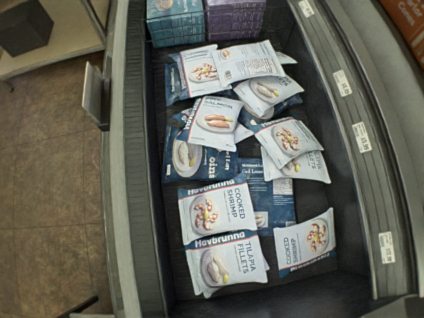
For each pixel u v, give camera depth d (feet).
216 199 2.481
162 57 3.406
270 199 2.561
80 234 4.093
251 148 2.909
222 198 2.469
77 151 4.541
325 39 1.964
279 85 2.755
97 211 4.211
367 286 1.735
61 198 4.282
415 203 1.318
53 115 4.792
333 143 2.483
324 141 2.688
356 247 2.159
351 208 2.239
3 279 3.791
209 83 2.739
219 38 3.315
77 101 4.864
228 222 2.359
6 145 4.633
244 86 2.761
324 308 1.591
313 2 2.051
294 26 2.832
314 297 1.883
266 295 2.256
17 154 4.561
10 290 3.732
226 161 2.681
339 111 1.857
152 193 2.345
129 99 2.831
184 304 2.355
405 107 1.438
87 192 4.310
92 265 3.936
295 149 2.528
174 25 2.974
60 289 3.792
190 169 2.658
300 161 2.570
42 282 3.816
